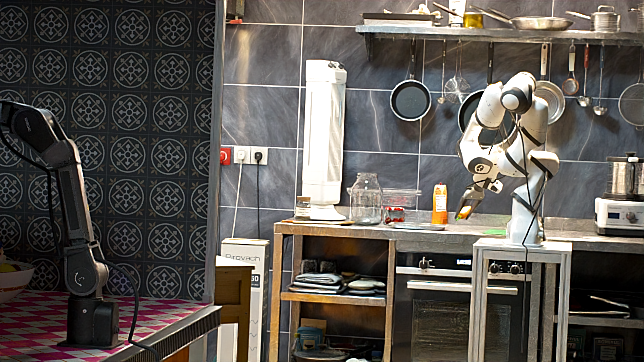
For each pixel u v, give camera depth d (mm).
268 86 6411
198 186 2959
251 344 5835
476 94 6167
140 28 2969
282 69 6397
